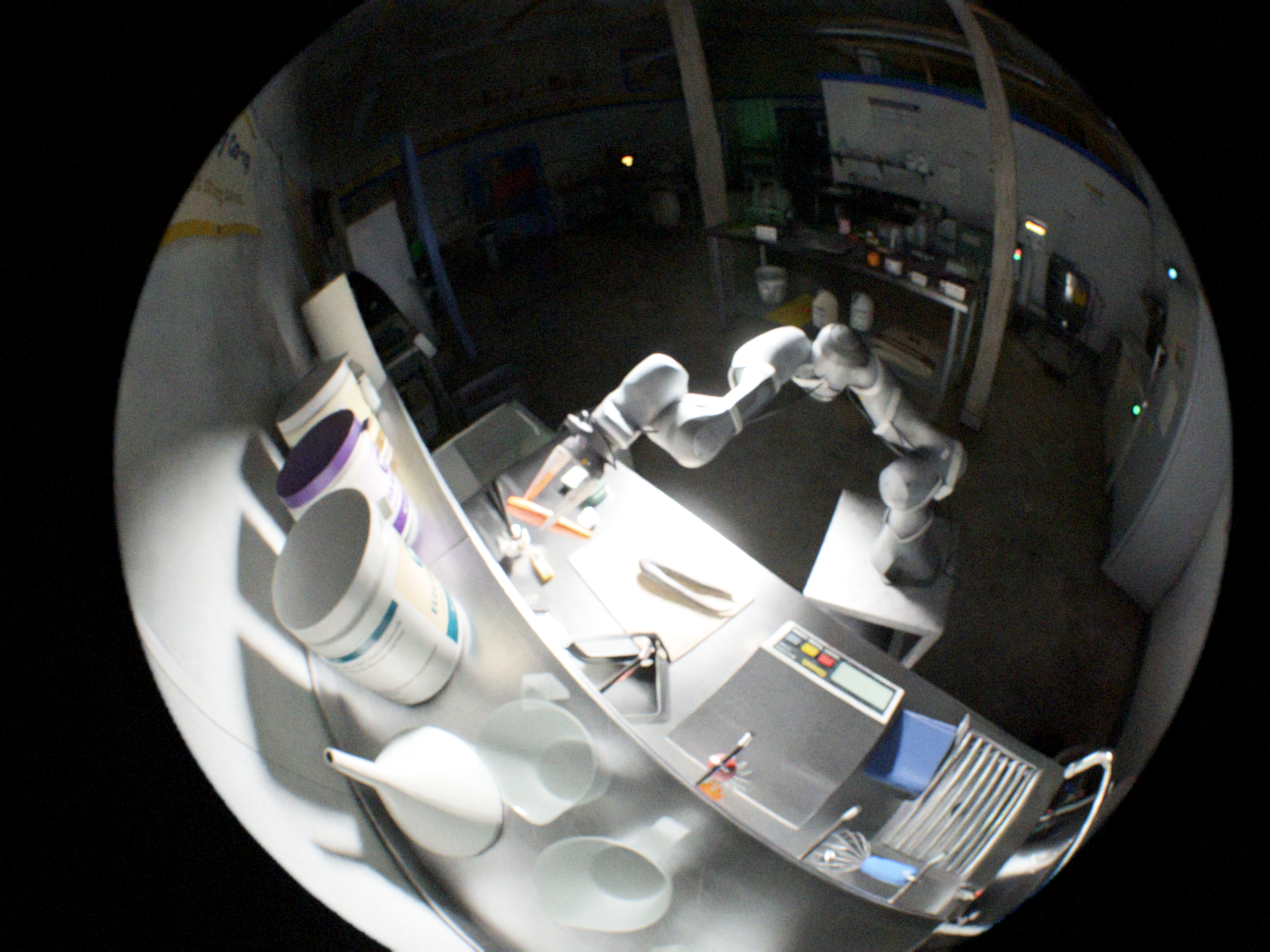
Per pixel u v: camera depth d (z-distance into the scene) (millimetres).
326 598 216
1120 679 831
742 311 3172
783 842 499
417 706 301
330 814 127
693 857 201
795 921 134
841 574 1088
